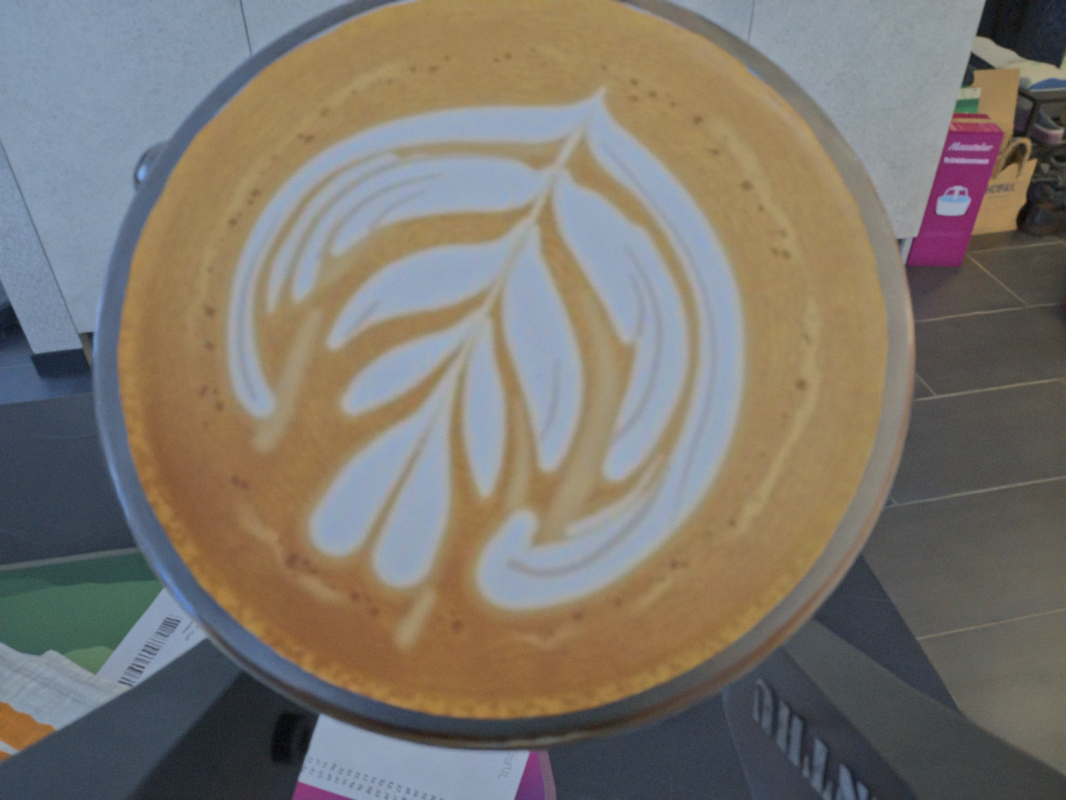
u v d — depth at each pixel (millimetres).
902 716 82
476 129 85
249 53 1790
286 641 74
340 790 371
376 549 76
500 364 80
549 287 81
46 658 422
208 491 78
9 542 492
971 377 2066
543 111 86
